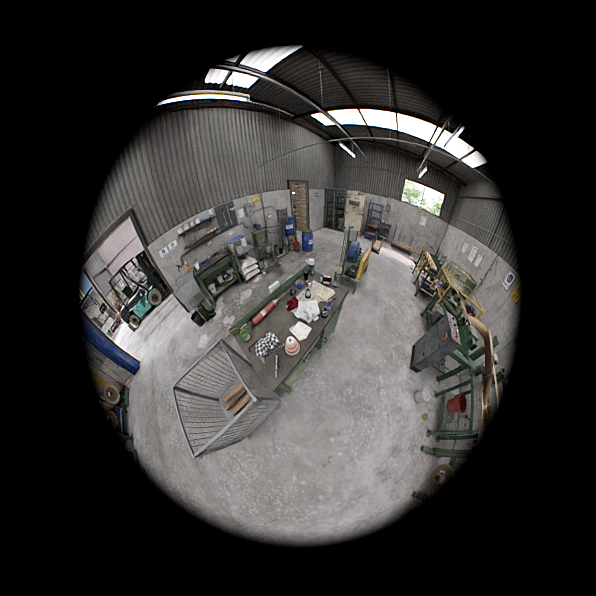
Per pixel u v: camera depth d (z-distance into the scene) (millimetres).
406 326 1692
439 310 1051
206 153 1089
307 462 673
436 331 901
